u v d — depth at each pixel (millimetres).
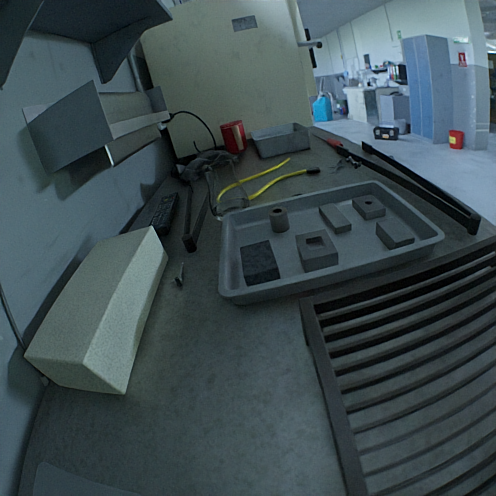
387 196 340
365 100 4520
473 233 247
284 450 131
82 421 161
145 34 645
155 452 138
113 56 448
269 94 834
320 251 263
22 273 227
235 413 163
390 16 2920
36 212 271
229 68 766
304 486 105
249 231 381
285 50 737
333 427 103
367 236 303
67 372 168
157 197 669
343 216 333
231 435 148
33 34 209
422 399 130
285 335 218
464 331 159
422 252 241
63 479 100
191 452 138
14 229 224
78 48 360
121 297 234
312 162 606
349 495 68
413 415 123
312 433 138
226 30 679
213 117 868
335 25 4676
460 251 176
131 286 258
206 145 928
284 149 716
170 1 1425
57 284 292
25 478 86
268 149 712
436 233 237
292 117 890
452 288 150
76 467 116
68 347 169
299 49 784
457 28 1737
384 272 249
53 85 299
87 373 164
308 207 390
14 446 111
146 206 629
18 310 206
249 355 209
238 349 217
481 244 173
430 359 119
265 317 242
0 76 158
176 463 130
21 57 200
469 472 51
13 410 139
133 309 250
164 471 124
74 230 357
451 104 2649
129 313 240
